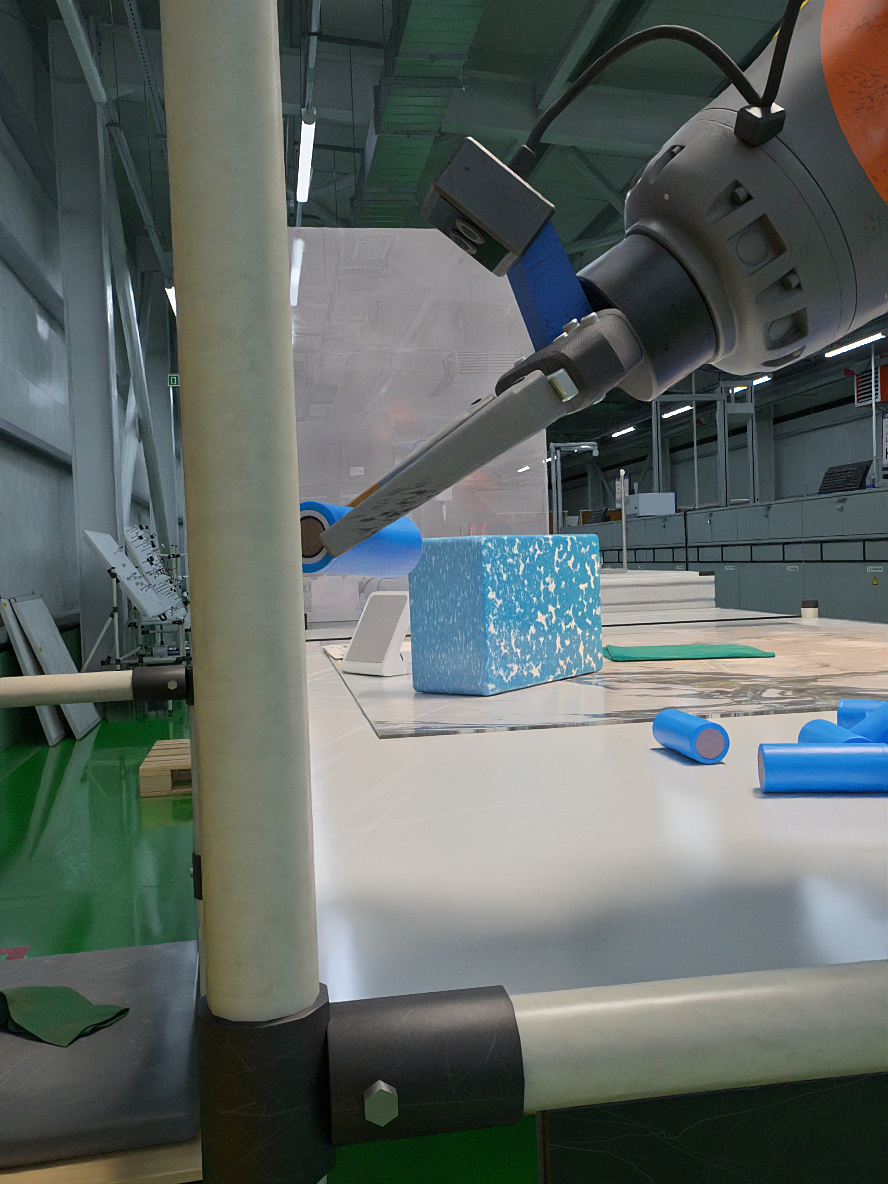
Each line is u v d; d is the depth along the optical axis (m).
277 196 0.262
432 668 1.035
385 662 1.203
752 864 0.457
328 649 1.559
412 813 0.569
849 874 0.439
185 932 3.249
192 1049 1.172
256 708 0.258
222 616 0.257
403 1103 0.263
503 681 1.021
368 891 0.439
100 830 4.562
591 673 1.164
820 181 0.378
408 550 0.433
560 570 1.109
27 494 8.227
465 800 0.595
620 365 0.364
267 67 0.260
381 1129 0.265
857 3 0.389
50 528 9.032
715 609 2.320
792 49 0.398
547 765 0.684
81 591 9.347
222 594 0.257
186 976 1.375
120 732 7.273
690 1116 0.288
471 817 0.556
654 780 0.628
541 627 1.077
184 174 0.256
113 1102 1.061
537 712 0.893
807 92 0.384
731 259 0.386
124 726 7.543
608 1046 0.275
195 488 0.259
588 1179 0.284
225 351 0.255
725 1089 0.290
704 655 1.264
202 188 0.254
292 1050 0.260
